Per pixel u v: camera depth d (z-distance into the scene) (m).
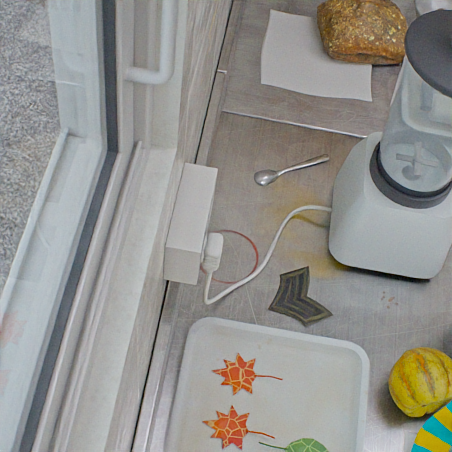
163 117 0.731
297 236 1.148
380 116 1.304
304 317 1.071
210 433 0.962
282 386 1.009
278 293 1.087
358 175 1.064
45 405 0.532
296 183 1.203
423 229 1.034
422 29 0.872
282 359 1.031
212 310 1.064
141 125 0.700
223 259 1.112
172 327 0.964
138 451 0.853
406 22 1.359
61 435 0.556
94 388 0.620
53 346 0.553
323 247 1.143
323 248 1.142
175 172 0.812
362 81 1.345
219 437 0.959
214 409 0.980
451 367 0.964
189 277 0.896
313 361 1.034
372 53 1.336
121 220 0.677
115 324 0.654
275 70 1.336
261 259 1.119
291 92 1.311
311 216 1.172
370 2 1.327
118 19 0.539
